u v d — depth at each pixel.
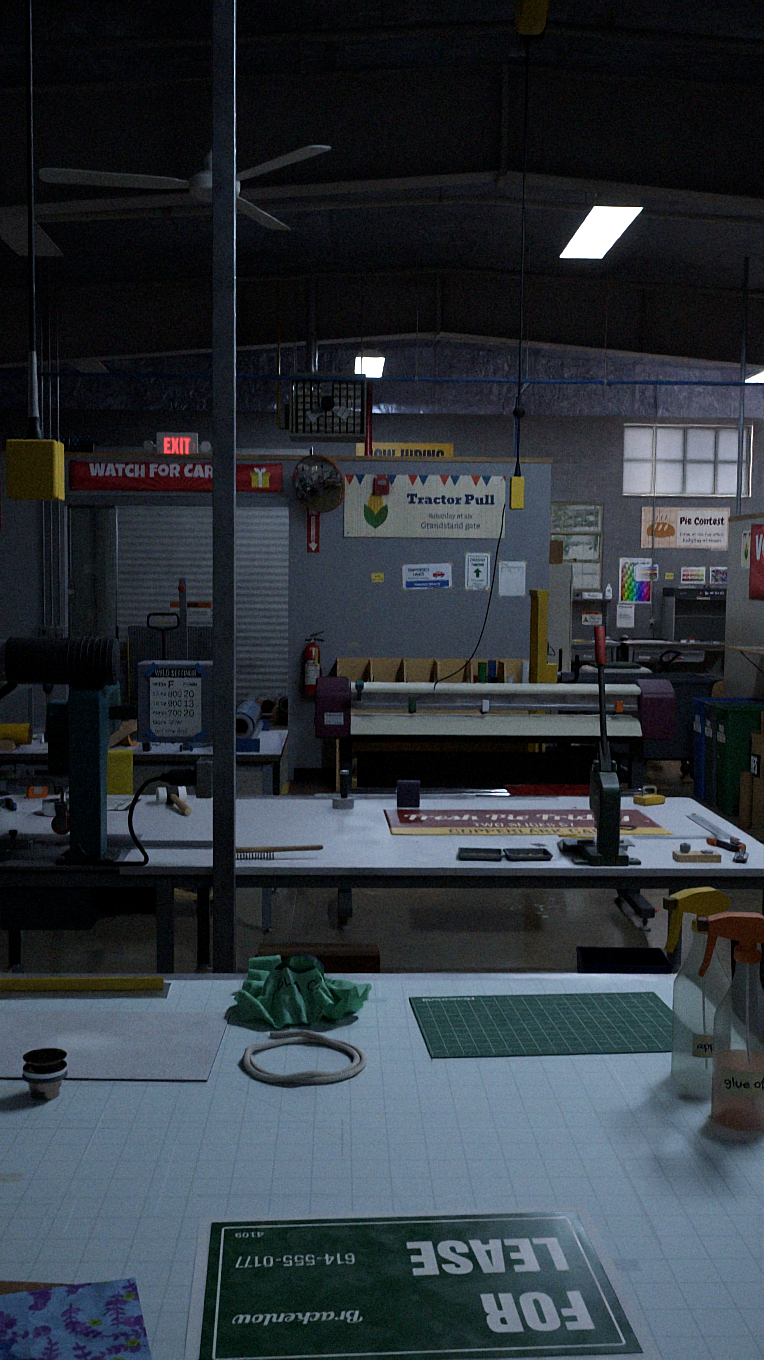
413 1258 1.482
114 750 6.085
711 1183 1.676
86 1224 1.555
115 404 15.989
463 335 12.036
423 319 12.054
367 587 10.652
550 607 12.192
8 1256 1.481
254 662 16.202
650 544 16.280
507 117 7.160
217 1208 1.597
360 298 12.023
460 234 10.719
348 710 6.285
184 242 10.554
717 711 9.434
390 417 16.075
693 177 7.317
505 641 10.720
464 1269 1.459
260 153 7.240
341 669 10.684
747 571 10.568
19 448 3.035
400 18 6.488
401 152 7.261
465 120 7.256
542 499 10.633
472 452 16.138
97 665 3.689
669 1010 2.333
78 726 3.704
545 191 9.393
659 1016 2.301
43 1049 1.944
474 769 6.576
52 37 6.497
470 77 7.238
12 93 7.158
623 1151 1.767
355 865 3.754
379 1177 1.684
